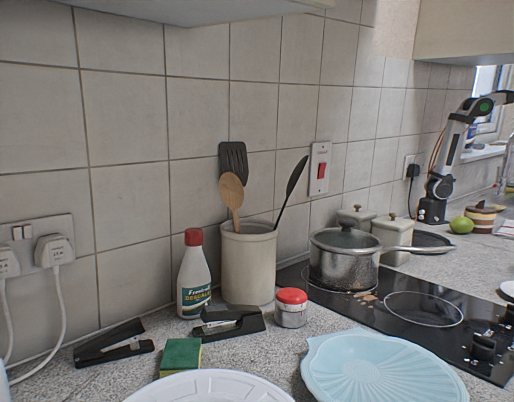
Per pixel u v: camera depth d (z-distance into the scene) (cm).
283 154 105.1
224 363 70.9
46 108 65.3
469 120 142.9
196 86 82.9
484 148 220.2
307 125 109.3
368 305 90.6
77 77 67.5
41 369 69.3
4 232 64.3
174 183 83.9
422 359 69.8
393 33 129.5
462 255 123.4
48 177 67.4
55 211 69.2
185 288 81.6
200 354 71.9
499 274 111.4
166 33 76.4
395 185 150.3
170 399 60.8
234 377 64.7
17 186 64.8
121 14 69.9
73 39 66.1
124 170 75.9
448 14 130.9
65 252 68.2
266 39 93.3
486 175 212.7
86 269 75.0
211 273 96.2
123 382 66.2
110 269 78.2
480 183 209.5
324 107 112.7
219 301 91.3
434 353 75.2
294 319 81.1
